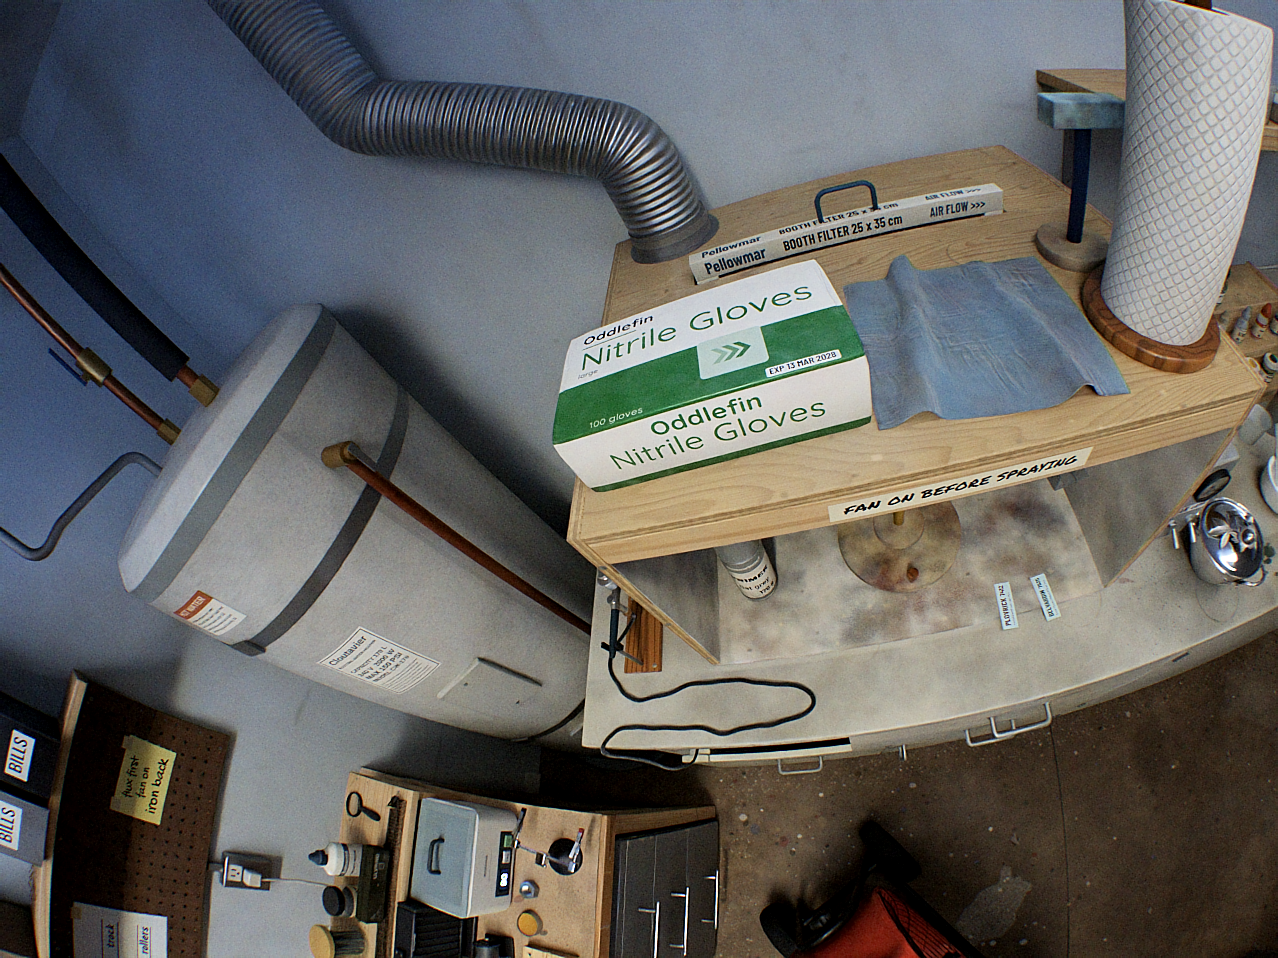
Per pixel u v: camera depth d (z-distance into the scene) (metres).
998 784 0.950
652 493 0.347
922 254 0.372
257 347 0.513
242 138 0.452
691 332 0.328
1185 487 0.269
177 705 0.584
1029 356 0.266
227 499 0.404
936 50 0.370
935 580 0.554
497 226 0.634
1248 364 0.168
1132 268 0.198
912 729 0.561
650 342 0.340
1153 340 0.211
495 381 0.898
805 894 1.006
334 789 0.845
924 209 0.381
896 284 0.341
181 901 0.404
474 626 0.728
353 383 0.564
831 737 0.532
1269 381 0.363
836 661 0.583
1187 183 0.124
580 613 0.981
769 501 0.303
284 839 0.680
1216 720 0.651
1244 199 0.101
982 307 0.309
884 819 1.046
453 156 0.451
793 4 0.362
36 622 0.363
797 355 0.273
